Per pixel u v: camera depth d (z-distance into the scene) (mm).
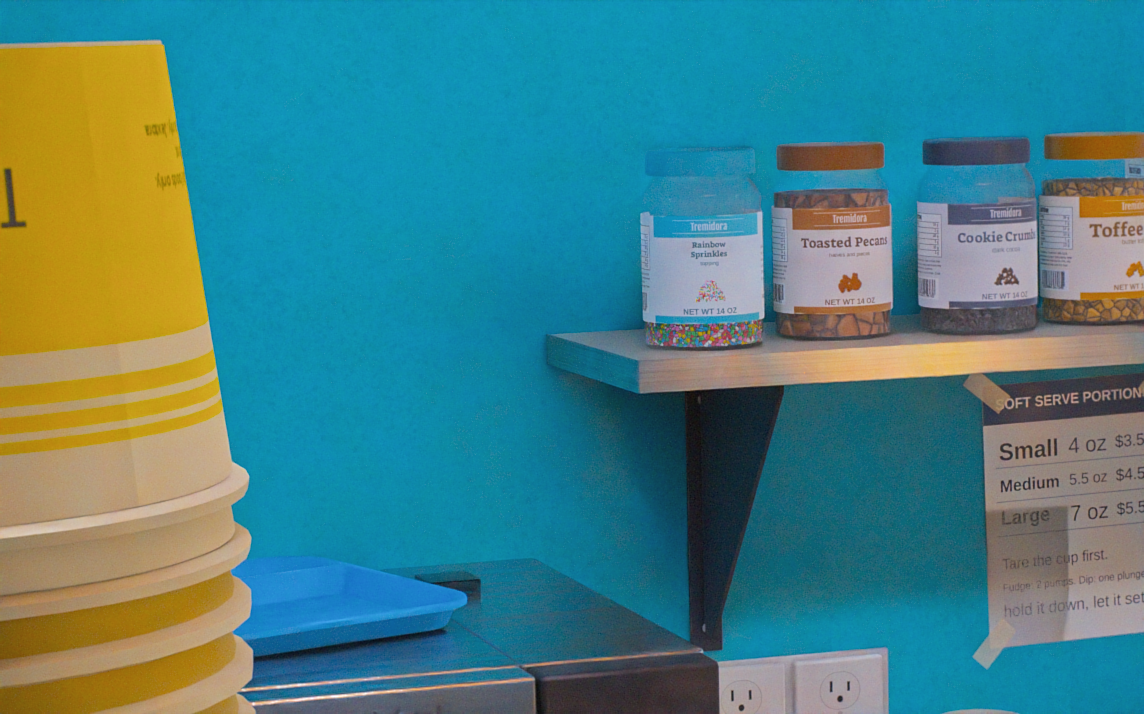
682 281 2359
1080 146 2474
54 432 402
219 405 439
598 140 2530
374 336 2490
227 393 2460
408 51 2477
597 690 1989
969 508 2655
